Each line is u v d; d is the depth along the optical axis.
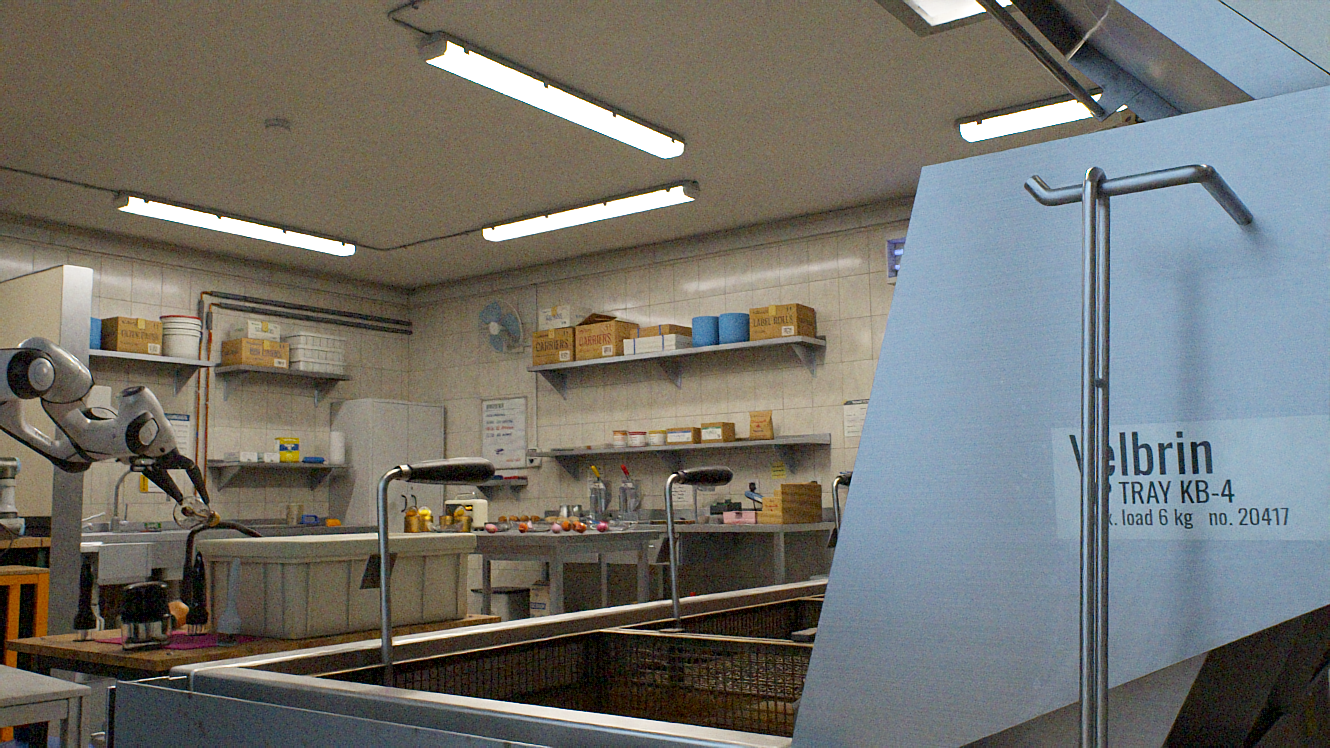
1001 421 0.526
